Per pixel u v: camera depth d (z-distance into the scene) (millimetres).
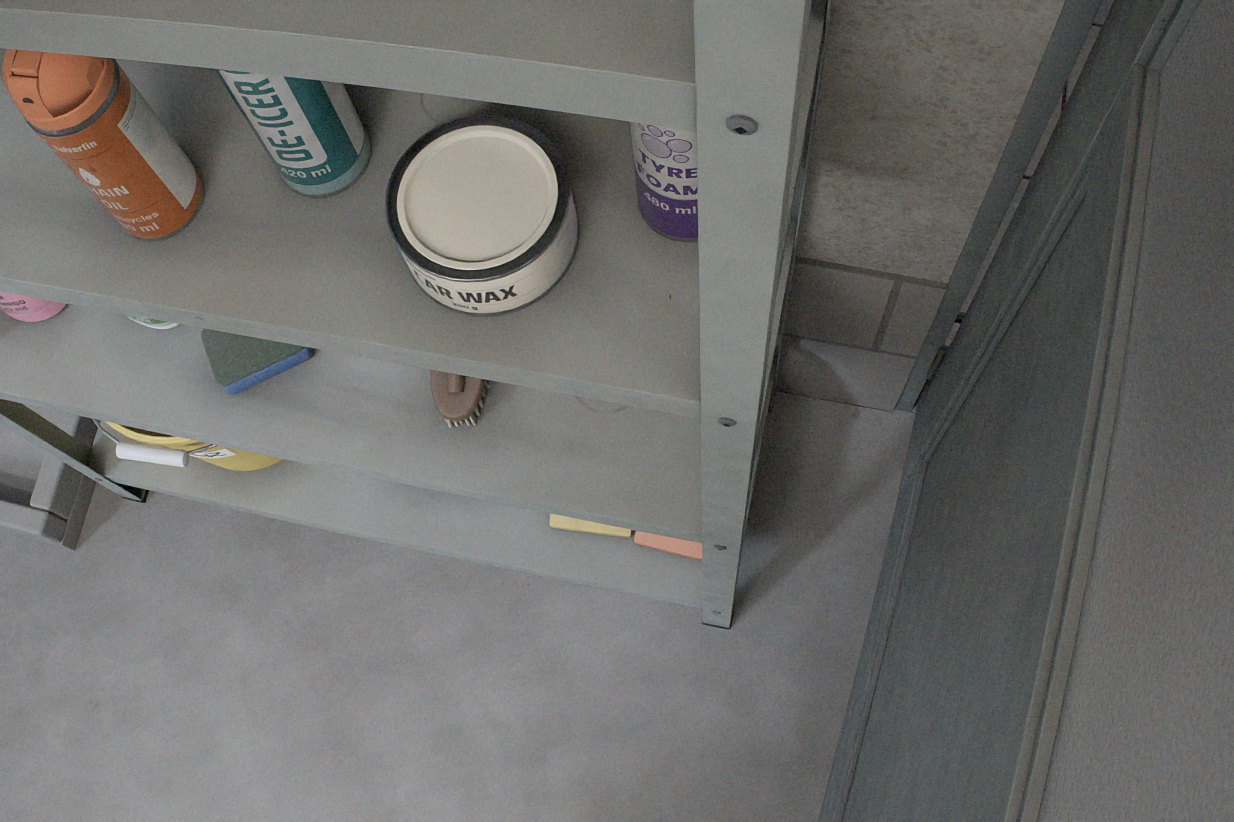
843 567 1554
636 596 1563
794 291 1326
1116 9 753
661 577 1437
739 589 1555
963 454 1110
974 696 753
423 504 1487
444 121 818
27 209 825
